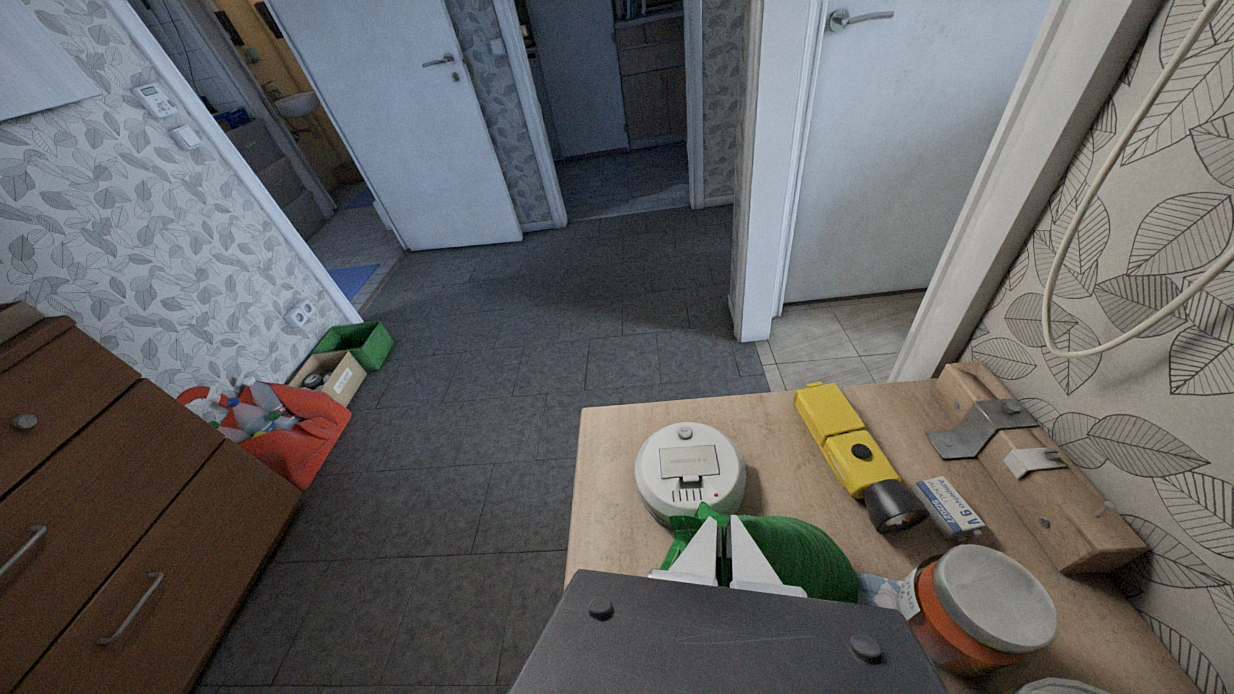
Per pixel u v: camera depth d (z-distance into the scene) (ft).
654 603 0.351
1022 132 1.060
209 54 8.897
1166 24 0.796
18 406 2.617
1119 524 0.950
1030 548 1.069
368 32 6.379
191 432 3.542
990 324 1.297
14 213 3.434
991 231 1.184
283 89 11.986
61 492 2.762
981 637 0.786
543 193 8.428
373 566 4.068
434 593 3.794
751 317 5.231
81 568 2.817
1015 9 3.668
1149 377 0.884
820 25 3.587
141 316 4.203
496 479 4.570
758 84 3.511
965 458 1.264
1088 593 0.985
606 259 7.646
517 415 5.207
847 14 3.696
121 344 4.026
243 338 5.201
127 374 3.161
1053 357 1.098
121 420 3.100
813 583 0.821
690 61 6.819
